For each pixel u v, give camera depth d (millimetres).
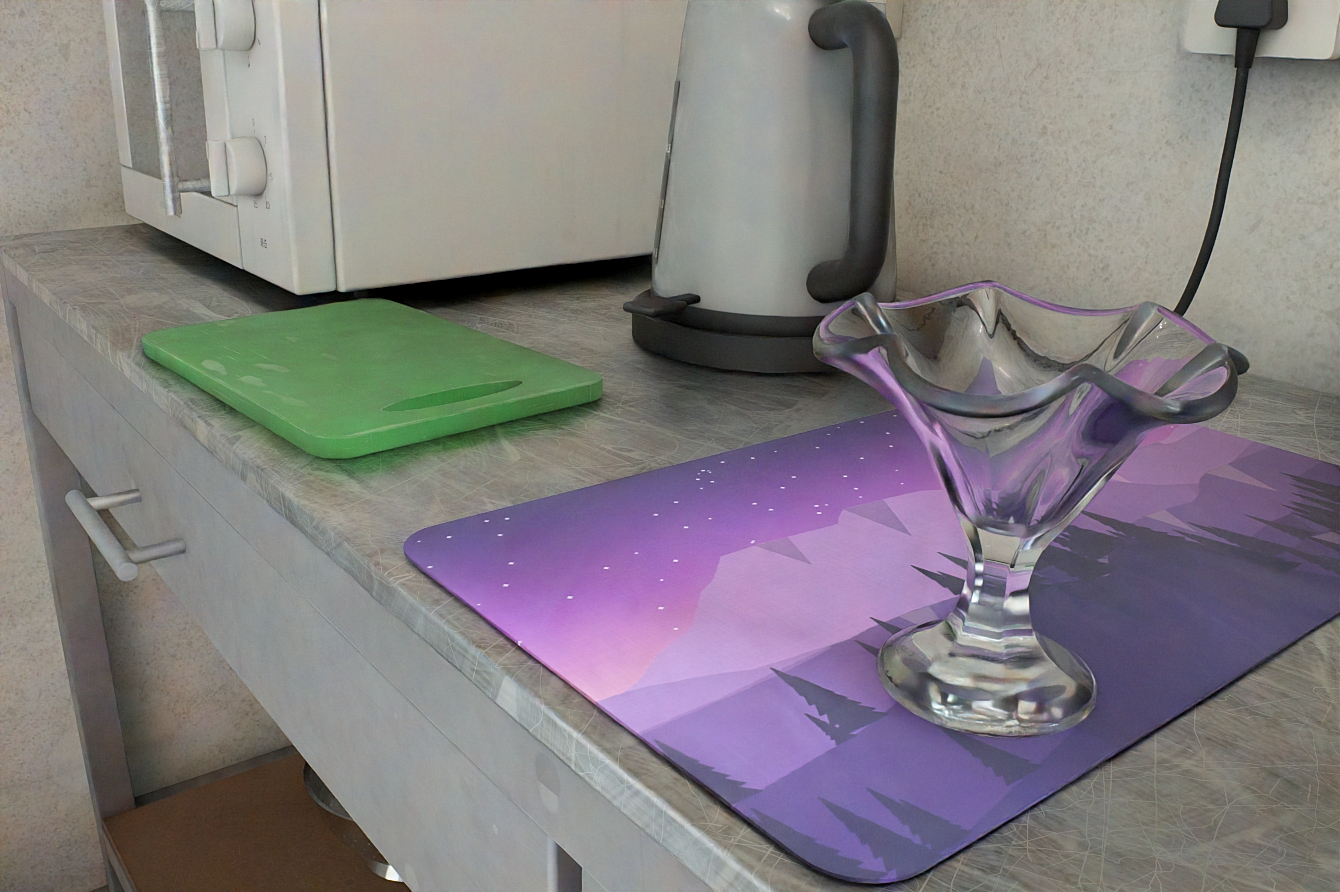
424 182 830
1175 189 731
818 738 331
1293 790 311
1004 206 837
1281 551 456
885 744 328
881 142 602
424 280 853
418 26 795
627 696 350
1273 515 492
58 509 1162
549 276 946
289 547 528
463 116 834
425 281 854
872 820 296
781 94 655
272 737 1493
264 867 1214
